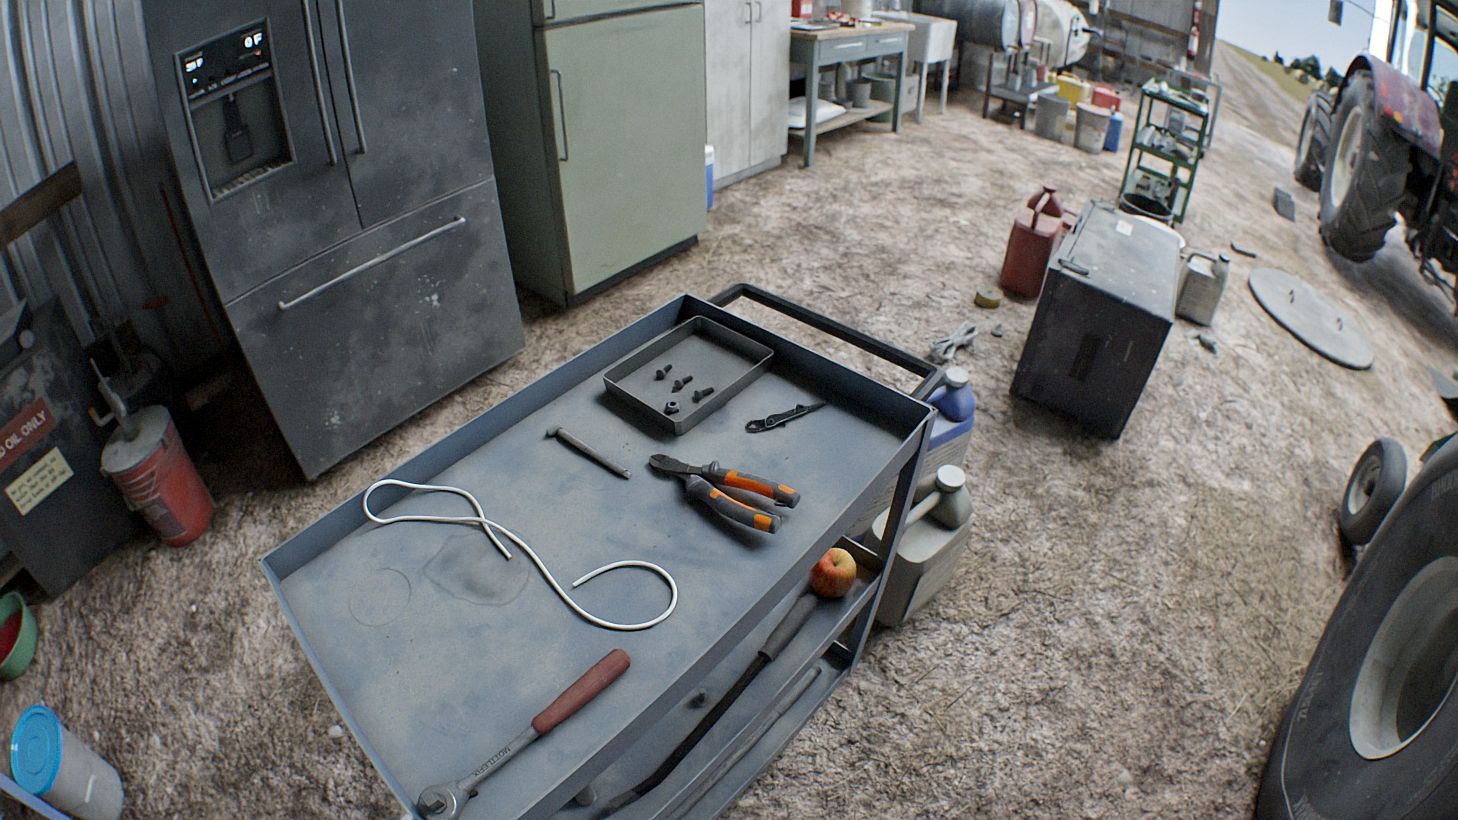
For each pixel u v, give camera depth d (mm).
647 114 2295
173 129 1004
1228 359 2294
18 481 1066
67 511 1262
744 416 859
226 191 1202
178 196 1842
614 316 2512
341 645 569
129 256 1740
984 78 5928
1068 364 1917
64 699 972
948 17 4764
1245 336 2447
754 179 3654
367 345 1727
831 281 2714
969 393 1627
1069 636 1379
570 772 449
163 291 1925
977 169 3943
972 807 1072
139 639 1232
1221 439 1900
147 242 1786
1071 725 1189
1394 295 3052
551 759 498
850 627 1456
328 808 1010
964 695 1290
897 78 4250
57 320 1265
